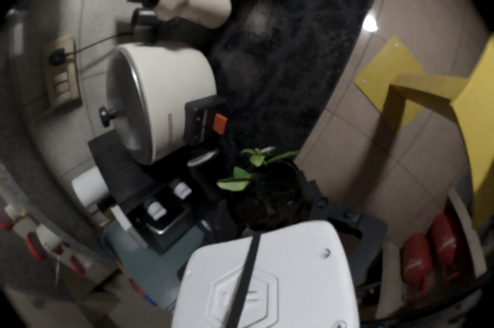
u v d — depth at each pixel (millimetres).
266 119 282
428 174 605
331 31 155
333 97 864
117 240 589
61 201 265
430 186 608
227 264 75
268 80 245
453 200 400
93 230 448
